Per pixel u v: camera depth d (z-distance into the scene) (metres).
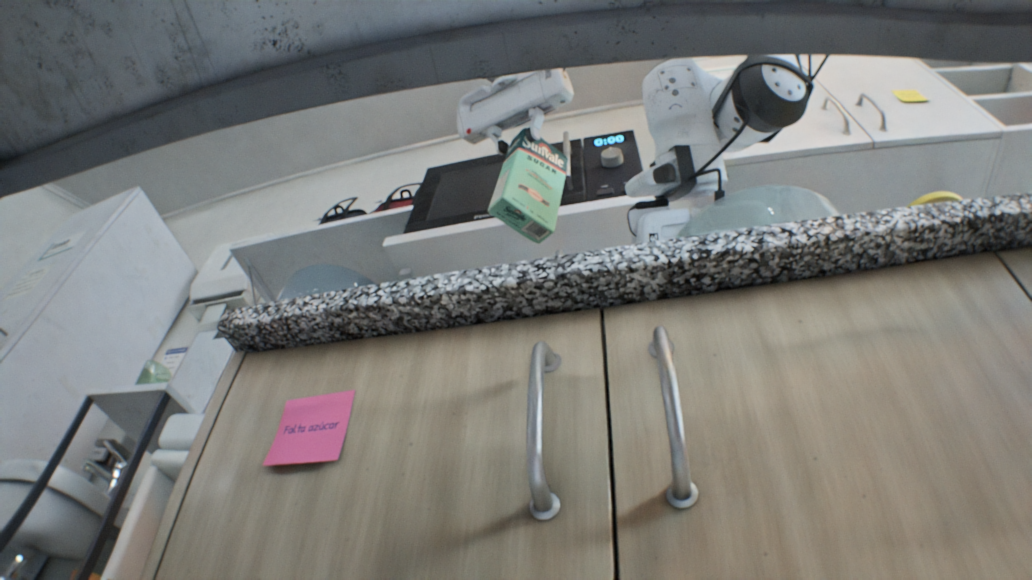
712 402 0.383
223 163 2.293
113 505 0.701
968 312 0.370
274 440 0.452
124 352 1.455
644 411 0.393
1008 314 0.355
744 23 0.258
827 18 0.249
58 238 1.519
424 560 0.345
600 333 0.459
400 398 0.458
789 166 1.062
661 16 0.261
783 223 0.445
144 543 0.682
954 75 1.196
